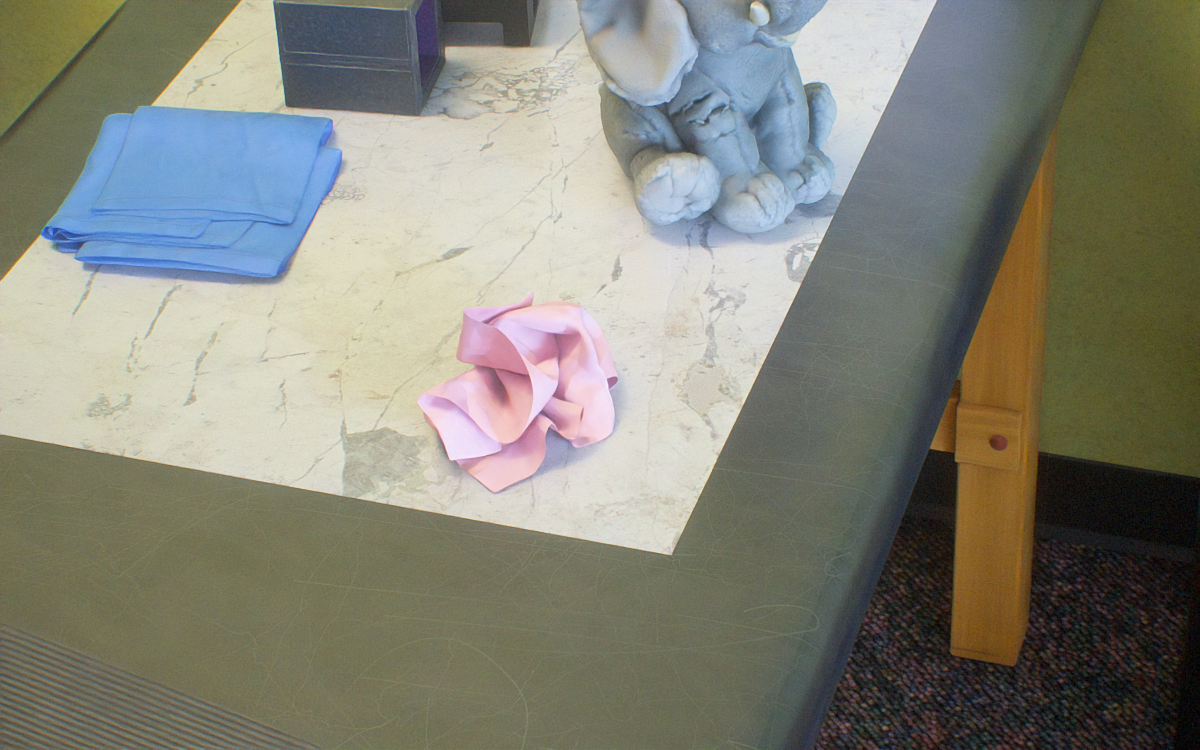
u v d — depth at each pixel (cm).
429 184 208.9
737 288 196.7
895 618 283.5
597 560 174.3
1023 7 226.7
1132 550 289.9
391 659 167.9
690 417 185.3
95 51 227.3
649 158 201.4
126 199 205.7
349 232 204.2
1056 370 281.3
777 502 178.3
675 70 196.1
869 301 195.2
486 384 186.1
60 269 202.0
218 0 232.6
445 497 179.7
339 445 184.4
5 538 178.3
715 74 197.9
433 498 179.7
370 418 186.6
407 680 166.4
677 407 186.2
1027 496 265.9
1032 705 272.8
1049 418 284.9
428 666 167.3
